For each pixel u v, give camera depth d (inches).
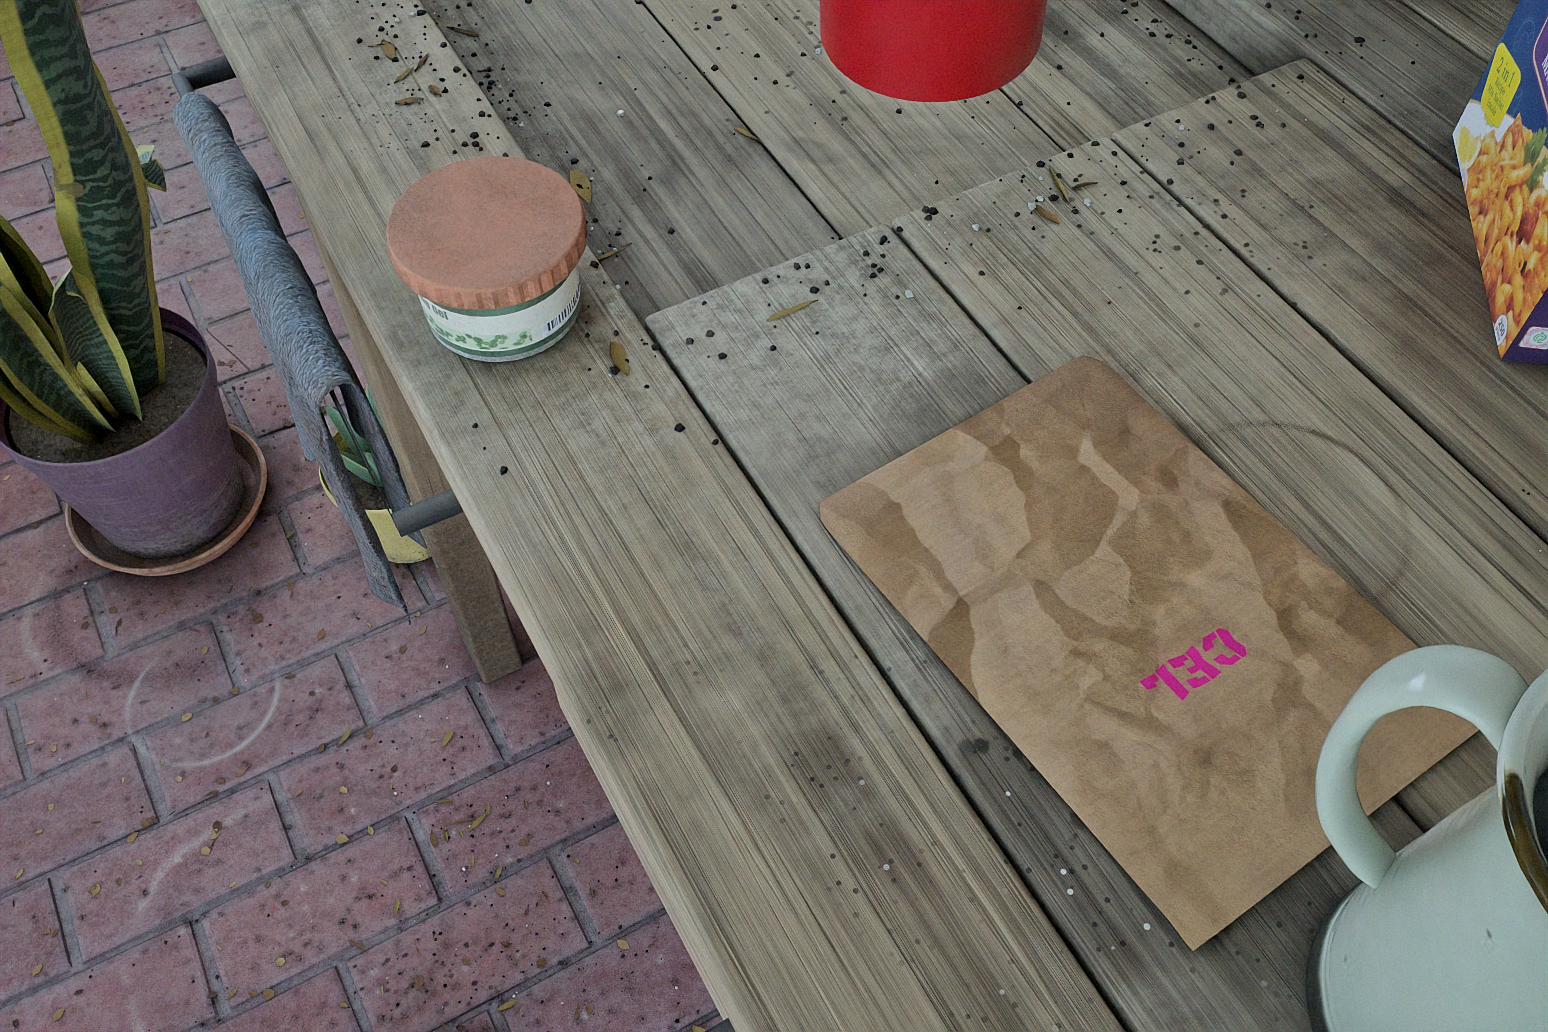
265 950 49.34
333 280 38.16
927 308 20.17
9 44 39.78
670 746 16.02
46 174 74.10
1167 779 15.63
